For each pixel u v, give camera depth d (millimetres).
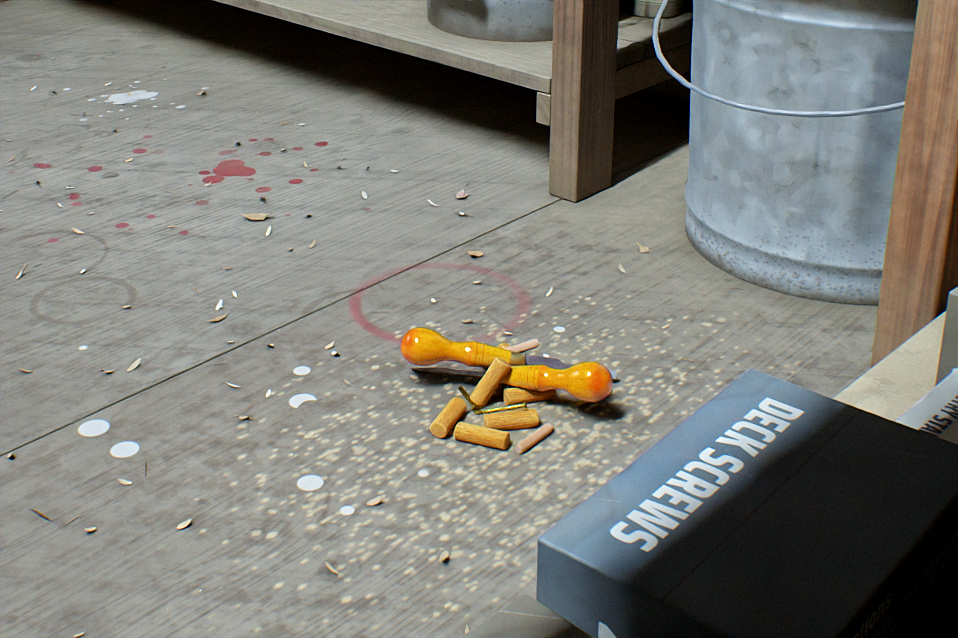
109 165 1533
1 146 1592
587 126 1402
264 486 954
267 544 894
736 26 1178
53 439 1012
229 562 877
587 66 1374
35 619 829
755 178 1210
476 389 1047
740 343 1142
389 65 1884
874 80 1122
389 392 1071
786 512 475
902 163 826
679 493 485
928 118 806
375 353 1129
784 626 421
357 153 1564
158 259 1301
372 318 1186
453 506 931
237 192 1456
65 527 913
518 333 1159
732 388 552
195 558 881
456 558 879
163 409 1049
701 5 1229
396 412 1043
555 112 1405
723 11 1188
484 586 854
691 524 469
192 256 1307
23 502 939
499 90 1778
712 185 1263
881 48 1109
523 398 1047
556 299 1218
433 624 821
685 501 481
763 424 527
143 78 1834
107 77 1838
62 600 845
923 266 836
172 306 1210
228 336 1157
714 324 1173
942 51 788
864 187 1162
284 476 965
